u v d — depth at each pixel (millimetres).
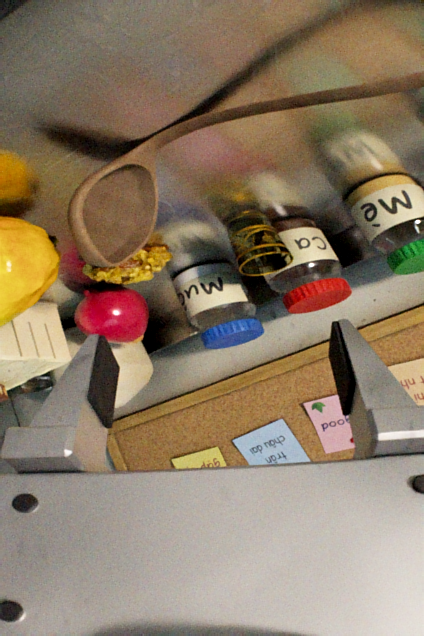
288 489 125
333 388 603
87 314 539
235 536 116
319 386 613
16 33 199
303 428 623
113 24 214
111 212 356
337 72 301
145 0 199
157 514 122
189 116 319
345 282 518
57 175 346
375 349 577
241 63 274
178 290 592
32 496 125
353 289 603
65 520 121
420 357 551
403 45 277
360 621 99
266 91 309
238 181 424
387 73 309
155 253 498
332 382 604
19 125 280
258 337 669
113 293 546
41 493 127
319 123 362
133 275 490
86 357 167
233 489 126
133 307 547
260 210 489
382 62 295
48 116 280
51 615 103
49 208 386
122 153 342
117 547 116
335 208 525
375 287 589
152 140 332
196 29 233
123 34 224
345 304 609
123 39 229
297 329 641
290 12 230
